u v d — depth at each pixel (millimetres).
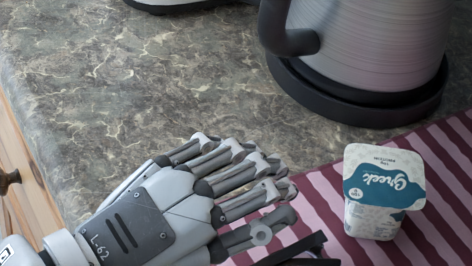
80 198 552
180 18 736
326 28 600
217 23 732
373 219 501
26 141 633
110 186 561
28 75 660
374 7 564
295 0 635
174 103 638
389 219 498
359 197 487
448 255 507
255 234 340
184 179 345
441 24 582
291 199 370
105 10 742
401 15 562
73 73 665
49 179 581
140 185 354
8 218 942
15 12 735
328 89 623
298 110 635
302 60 636
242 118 625
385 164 512
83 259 330
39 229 709
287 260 486
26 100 637
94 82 656
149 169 357
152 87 653
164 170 354
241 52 697
